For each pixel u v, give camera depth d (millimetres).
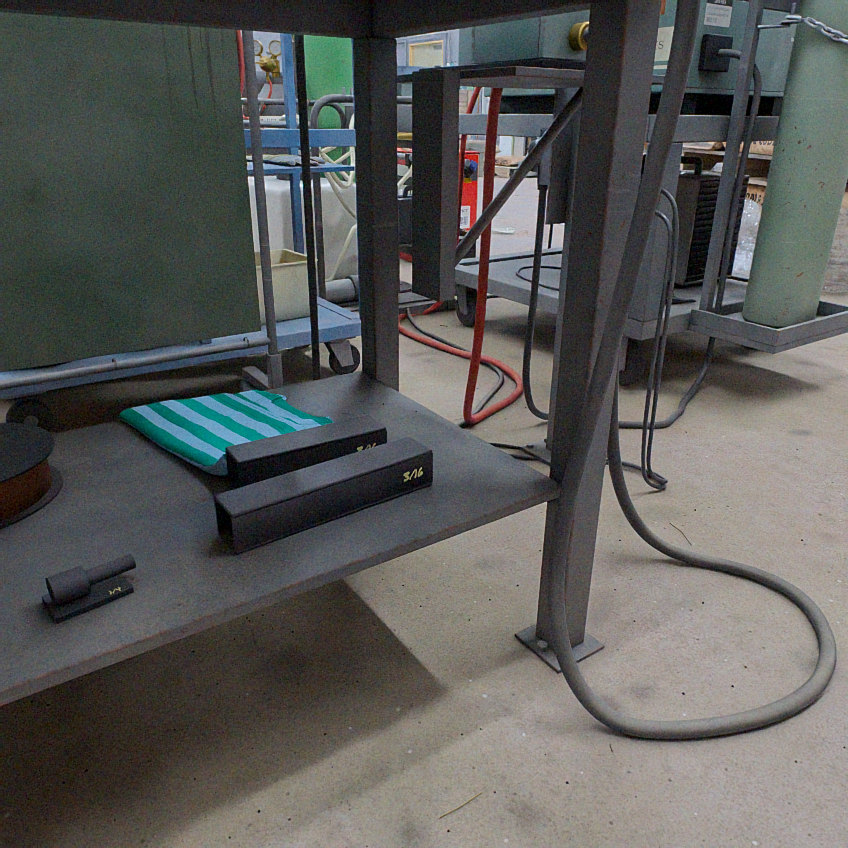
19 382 1270
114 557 734
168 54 1237
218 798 773
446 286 1115
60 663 592
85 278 1281
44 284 1247
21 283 1226
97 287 1297
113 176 1252
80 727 861
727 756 831
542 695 916
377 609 1072
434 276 1113
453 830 741
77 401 1833
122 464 928
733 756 831
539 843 729
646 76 709
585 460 808
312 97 3194
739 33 1767
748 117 1755
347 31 1023
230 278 1433
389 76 1072
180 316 1401
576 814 760
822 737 858
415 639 1012
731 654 990
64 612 643
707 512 1347
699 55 1713
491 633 1025
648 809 766
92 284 1291
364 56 1053
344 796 777
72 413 1759
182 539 766
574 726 870
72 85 1173
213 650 987
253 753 828
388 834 737
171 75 1251
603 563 1189
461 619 1053
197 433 995
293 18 975
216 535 774
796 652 995
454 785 791
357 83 1085
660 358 1296
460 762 820
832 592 1122
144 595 677
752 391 1950
